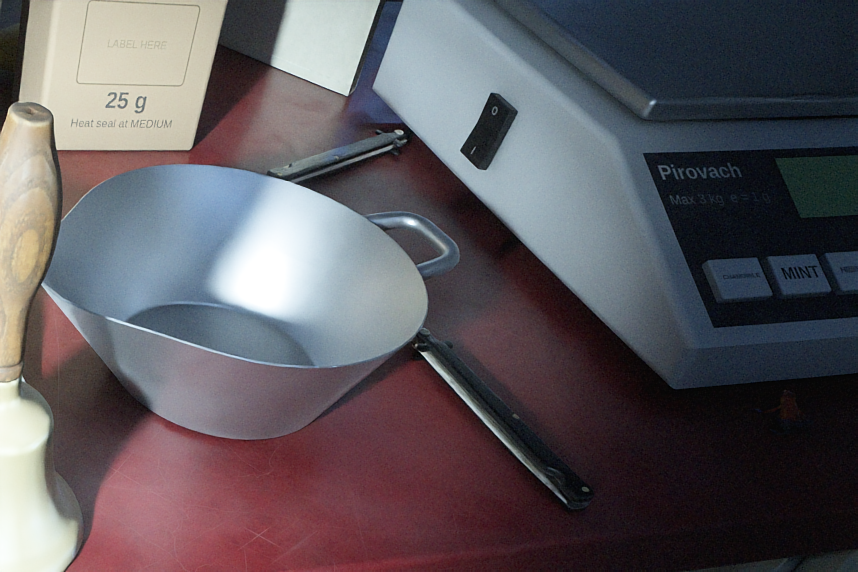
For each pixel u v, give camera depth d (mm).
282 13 780
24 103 331
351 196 692
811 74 663
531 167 650
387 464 514
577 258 625
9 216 338
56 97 639
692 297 575
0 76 714
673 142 611
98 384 516
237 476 488
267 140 724
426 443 531
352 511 486
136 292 553
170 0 625
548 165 638
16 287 357
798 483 560
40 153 330
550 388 582
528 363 595
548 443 548
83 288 504
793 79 654
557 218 635
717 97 621
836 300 603
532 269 667
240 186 555
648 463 551
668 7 708
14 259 348
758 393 612
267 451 504
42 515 417
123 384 506
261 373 450
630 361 614
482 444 538
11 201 335
